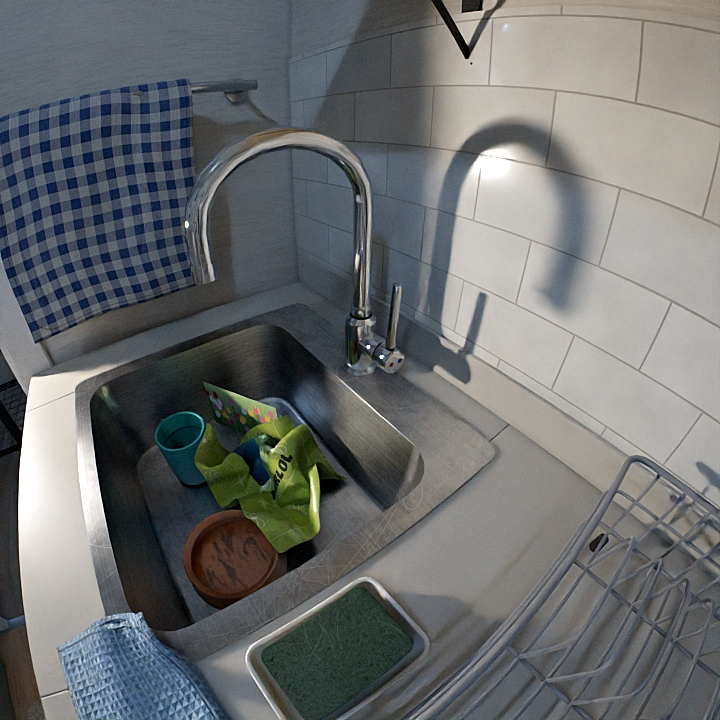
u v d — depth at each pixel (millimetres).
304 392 605
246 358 623
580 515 304
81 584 236
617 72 178
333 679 177
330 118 487
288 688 171
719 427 203
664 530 260
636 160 202
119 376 488
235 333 589
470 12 245
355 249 402
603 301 275
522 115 266
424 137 370
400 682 197
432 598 253
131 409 521
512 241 336
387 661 187
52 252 382
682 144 165
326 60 436
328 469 548
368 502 505
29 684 556
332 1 374
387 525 310
